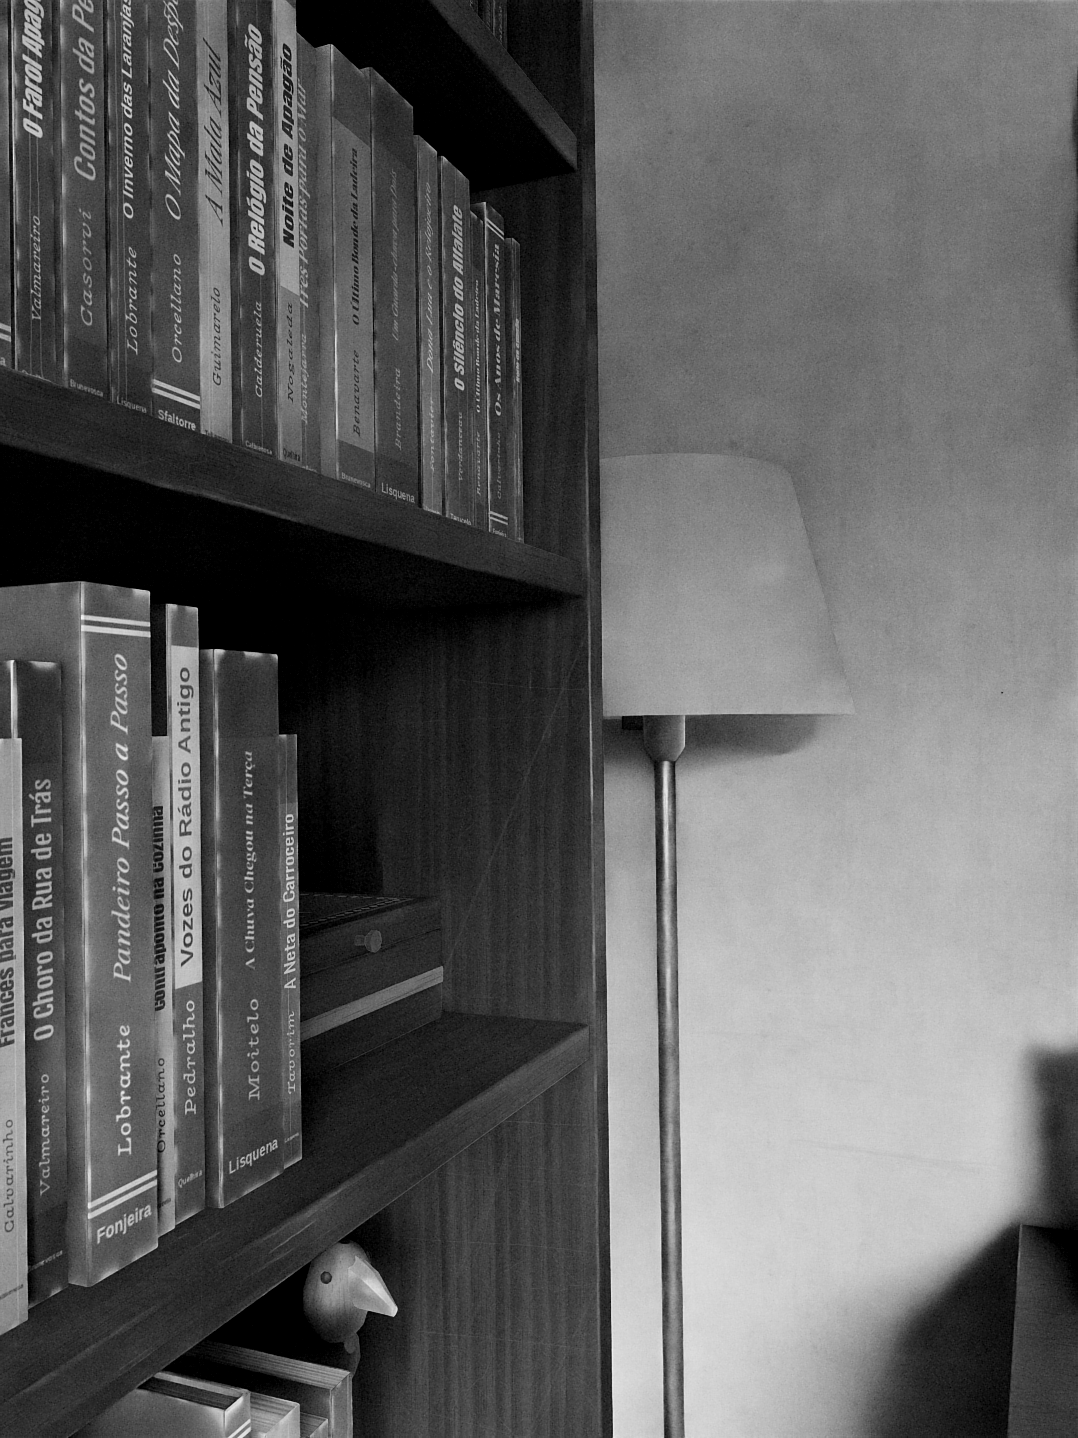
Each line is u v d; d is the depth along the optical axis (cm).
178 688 44.5
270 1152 48.3
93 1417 35.4
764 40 143.0
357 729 79.9
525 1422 75.2
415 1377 78.2
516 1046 68.3
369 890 79.6
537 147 70.6
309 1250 45.6
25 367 37.7
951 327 134.8
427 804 77.9
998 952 132.9
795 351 141.5
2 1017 36.3
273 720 48.9
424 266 62.7
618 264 150.1
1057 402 130.6
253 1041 47.4
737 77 144.2
